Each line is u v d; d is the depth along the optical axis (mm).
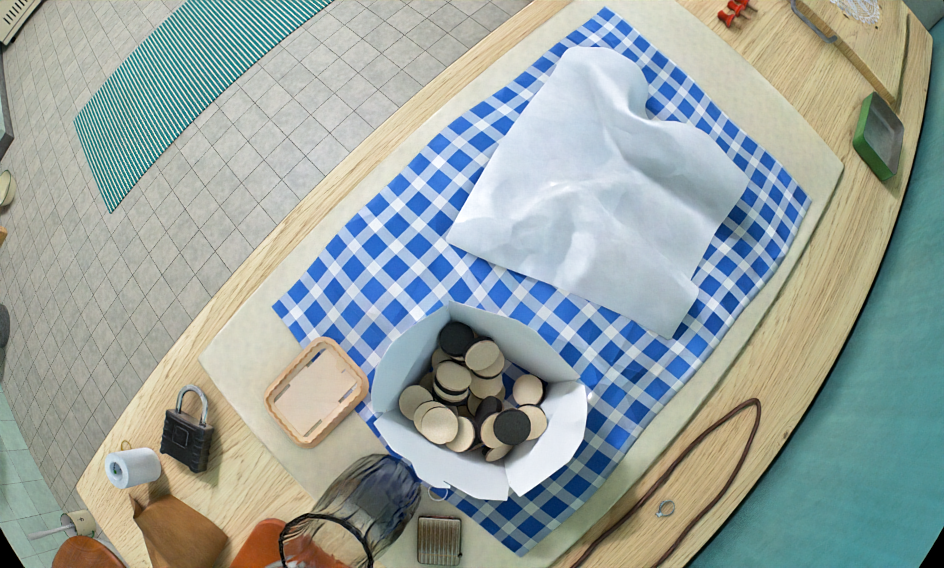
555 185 513
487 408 443
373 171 538
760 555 372
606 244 481
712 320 497
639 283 474
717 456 479
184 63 1498
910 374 341
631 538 463
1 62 1604
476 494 364
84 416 1249
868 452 334
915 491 229
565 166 529
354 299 507
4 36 1536
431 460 383
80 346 1299
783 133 545
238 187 1397
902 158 554
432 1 1522
